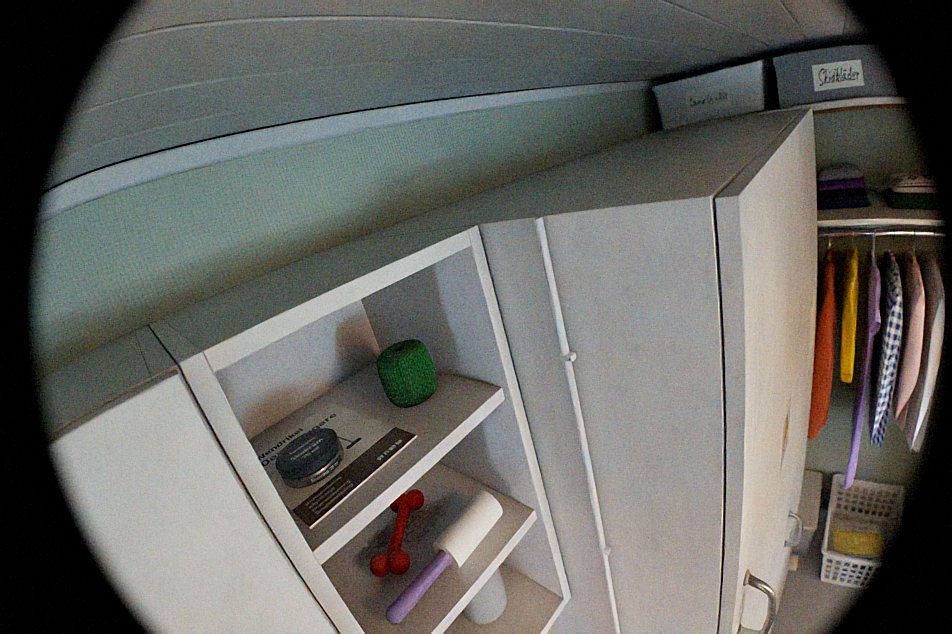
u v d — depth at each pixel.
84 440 0.204
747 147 0.504
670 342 0.367
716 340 0.337
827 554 1.593
